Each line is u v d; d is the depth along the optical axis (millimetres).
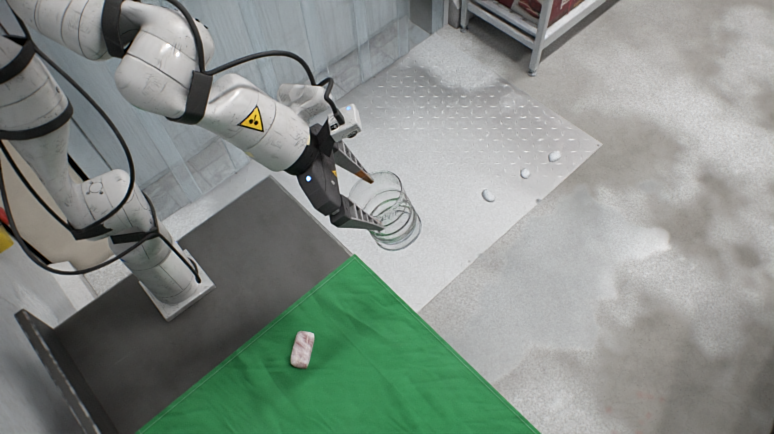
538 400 1877
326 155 712
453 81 2648
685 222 2200
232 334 1093
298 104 681
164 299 1096
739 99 2511
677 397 1860
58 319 1634
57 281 2015
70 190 828
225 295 1137
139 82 544
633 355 1940
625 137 2431
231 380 1045
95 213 851
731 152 2363
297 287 1138
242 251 1188
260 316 1109
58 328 1117
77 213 840
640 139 2422
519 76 2648
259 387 1036
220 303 1128
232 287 1145
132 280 1165
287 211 1235
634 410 1846
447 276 2125
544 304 2052
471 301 2072
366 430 987
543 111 2525
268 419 1005
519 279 2108
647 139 2420
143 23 558
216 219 1233
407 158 2425
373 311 1103
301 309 1112
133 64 546
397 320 1091
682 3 2857
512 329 2009
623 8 2859
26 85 700
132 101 560
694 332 1971
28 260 1848
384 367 1044
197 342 1088
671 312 2013
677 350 1941
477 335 2003
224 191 2380
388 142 2475
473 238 2205
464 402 1004
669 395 1865
